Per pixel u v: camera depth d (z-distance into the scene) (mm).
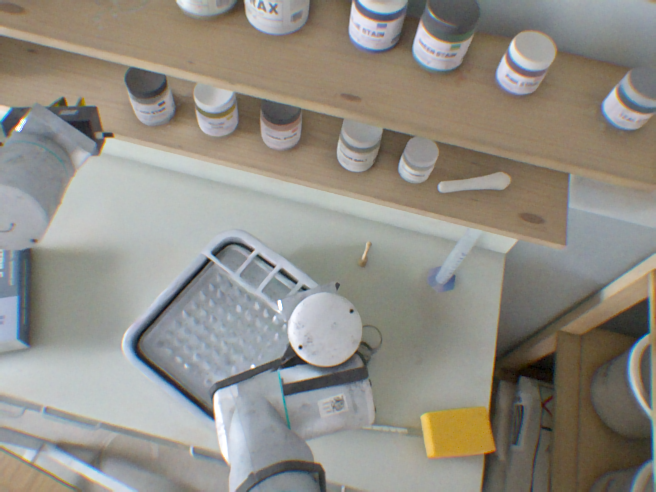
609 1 732
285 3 730
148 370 1078
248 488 583
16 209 667
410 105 742
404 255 1314
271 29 769
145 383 1138
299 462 614
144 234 1285
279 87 738
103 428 1840
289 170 990
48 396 1112
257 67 750
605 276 1358
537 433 1670
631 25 755
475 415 1115
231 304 1181
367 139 926
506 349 1967
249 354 1139
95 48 743
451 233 1312
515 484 1606
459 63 763
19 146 729
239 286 1201
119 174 1349
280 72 750
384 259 1305
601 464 1430
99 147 878
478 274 1307
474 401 1175
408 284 1282
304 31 786
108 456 1894
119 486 1733
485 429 1104
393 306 1255
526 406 1722
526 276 1455
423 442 1130
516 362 1914
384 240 1327
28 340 1144
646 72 713
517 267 1424
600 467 1426
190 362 1124
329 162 1004
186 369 1115
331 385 727
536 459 1630
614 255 1266
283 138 972
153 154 1319
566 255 1316
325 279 1271
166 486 1868
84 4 776
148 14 777
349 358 764
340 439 1120
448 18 699
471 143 728
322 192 1288
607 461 1434
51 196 712
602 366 1523
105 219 1293
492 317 1262
